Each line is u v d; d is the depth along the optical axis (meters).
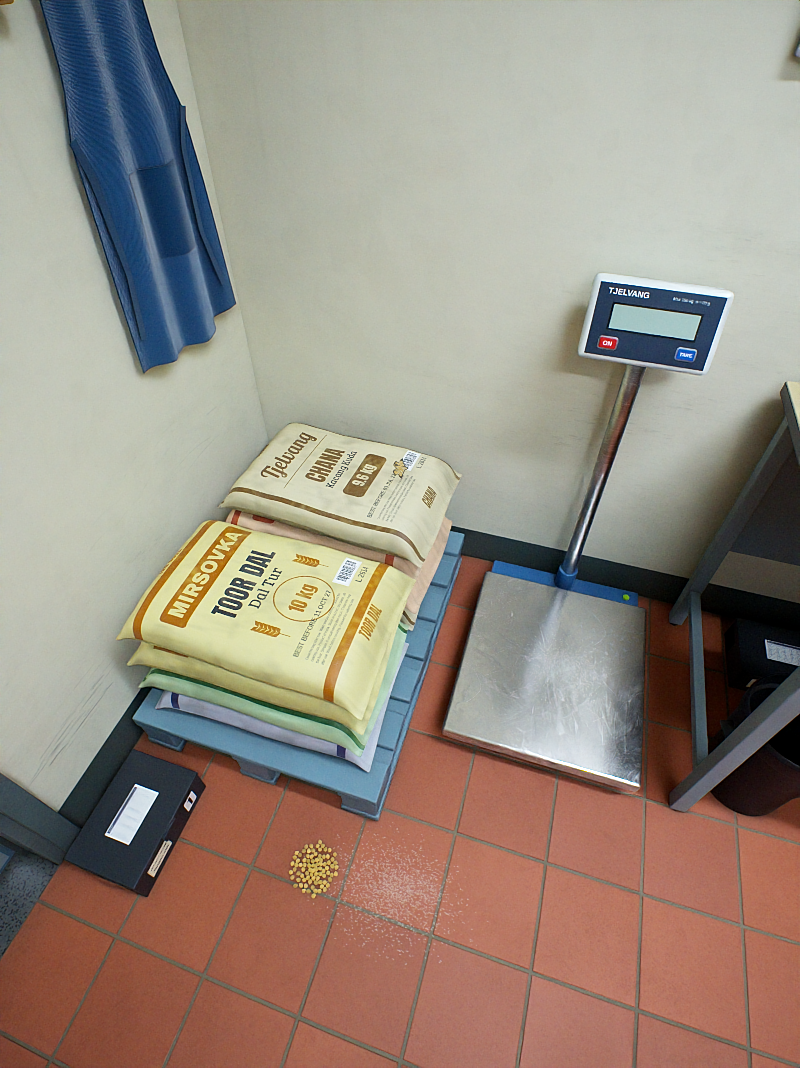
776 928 1.105
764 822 1.242
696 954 1.079
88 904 1.143
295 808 1.274
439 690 1.473
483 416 1.403
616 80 0.875
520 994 1.041
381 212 1.132
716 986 1.043
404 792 1.297
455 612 1.641
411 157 1.044
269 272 1.304
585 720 1.311
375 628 1.064
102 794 1.291
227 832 1.240
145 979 1.058
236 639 1.020
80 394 0.983
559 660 1.420
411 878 1.177
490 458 1.489
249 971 1.068
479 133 0.984
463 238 1.119
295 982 1.056
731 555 1.466
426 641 1.424
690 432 1.260
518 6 0.848
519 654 1.433
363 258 1.212
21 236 0.810
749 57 0.808
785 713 0.893
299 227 1.206
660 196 0.967
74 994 1.041
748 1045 0.984
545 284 1.133
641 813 1.260
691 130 0.890
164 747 1.372
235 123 1.095
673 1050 0.981
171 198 1.021
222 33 0.992
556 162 0.979
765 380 1.129
